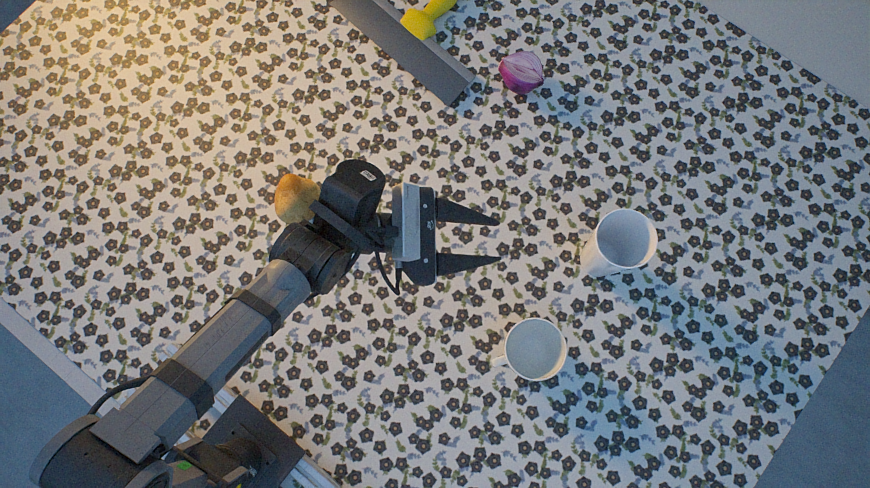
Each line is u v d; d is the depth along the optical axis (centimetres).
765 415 87.6
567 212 95.1
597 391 88.6
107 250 94.5
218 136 98.8
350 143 98.3
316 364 90.0
